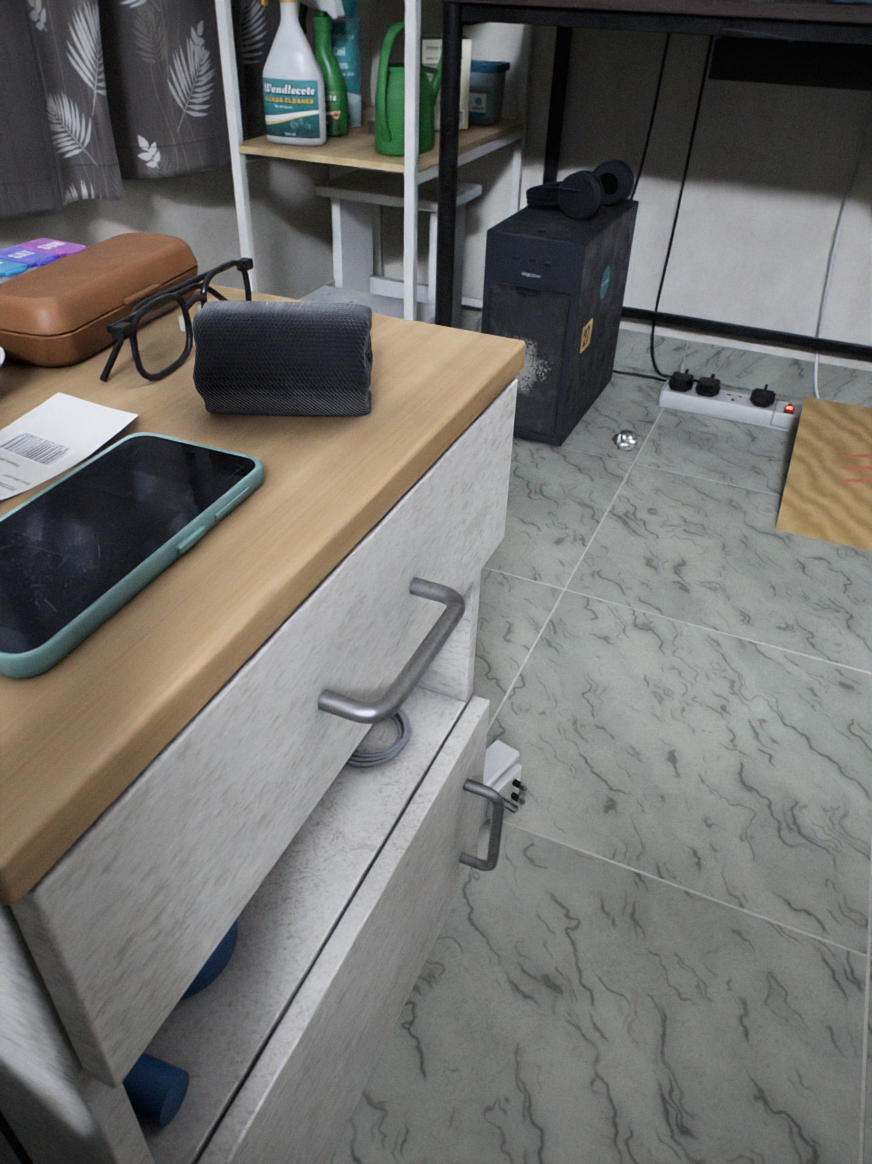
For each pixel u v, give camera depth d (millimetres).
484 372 513
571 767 1027
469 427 505
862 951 845
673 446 1705
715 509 1515
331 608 390
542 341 1561
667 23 1135
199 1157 454
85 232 1448
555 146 1790
